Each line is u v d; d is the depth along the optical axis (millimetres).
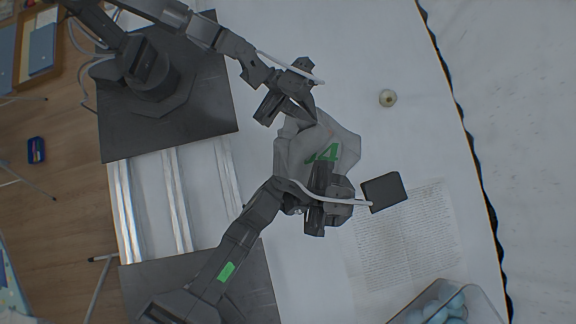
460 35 750
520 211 679
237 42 492
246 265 722
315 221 599
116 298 1589
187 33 440
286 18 884
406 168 807
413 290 752
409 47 869
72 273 1609
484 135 770
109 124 782
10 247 1628
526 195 638
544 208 594
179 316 338
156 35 827
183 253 732
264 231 781
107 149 770
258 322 698
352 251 771
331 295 753
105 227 1658
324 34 875
